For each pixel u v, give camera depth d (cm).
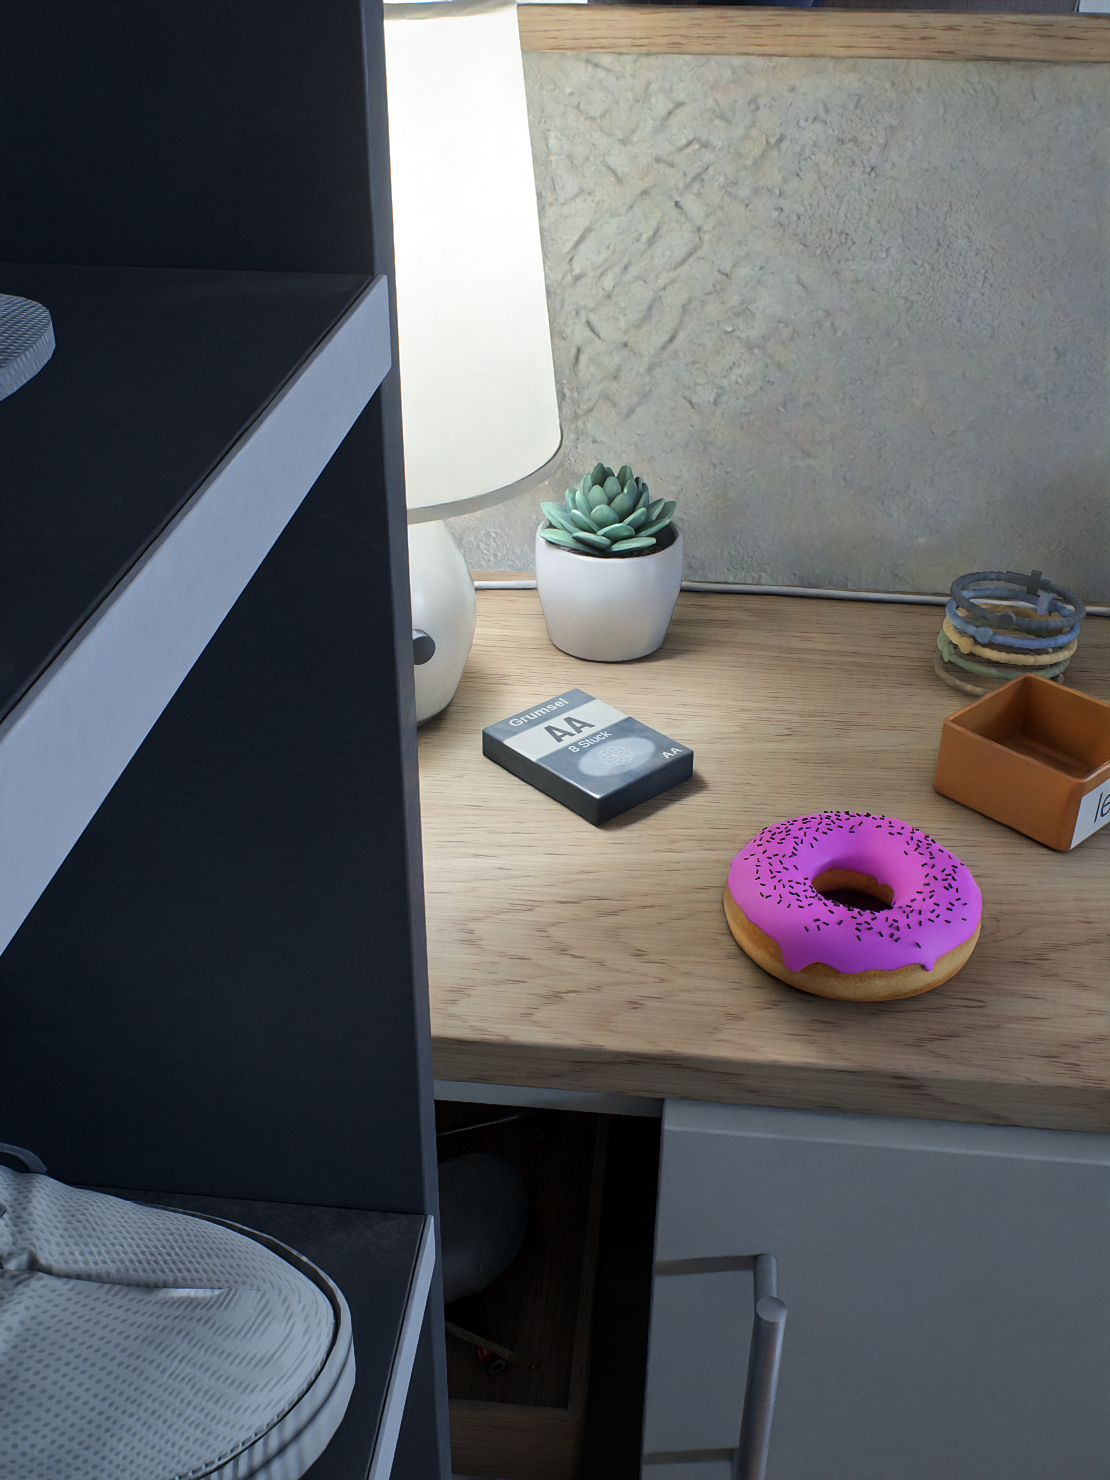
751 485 90.0
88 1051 39.6
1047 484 88.1
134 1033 39.1
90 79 26.8
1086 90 77.0
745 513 91.0
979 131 78.5
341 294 26.7
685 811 69.8
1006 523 89.6
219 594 19.1
